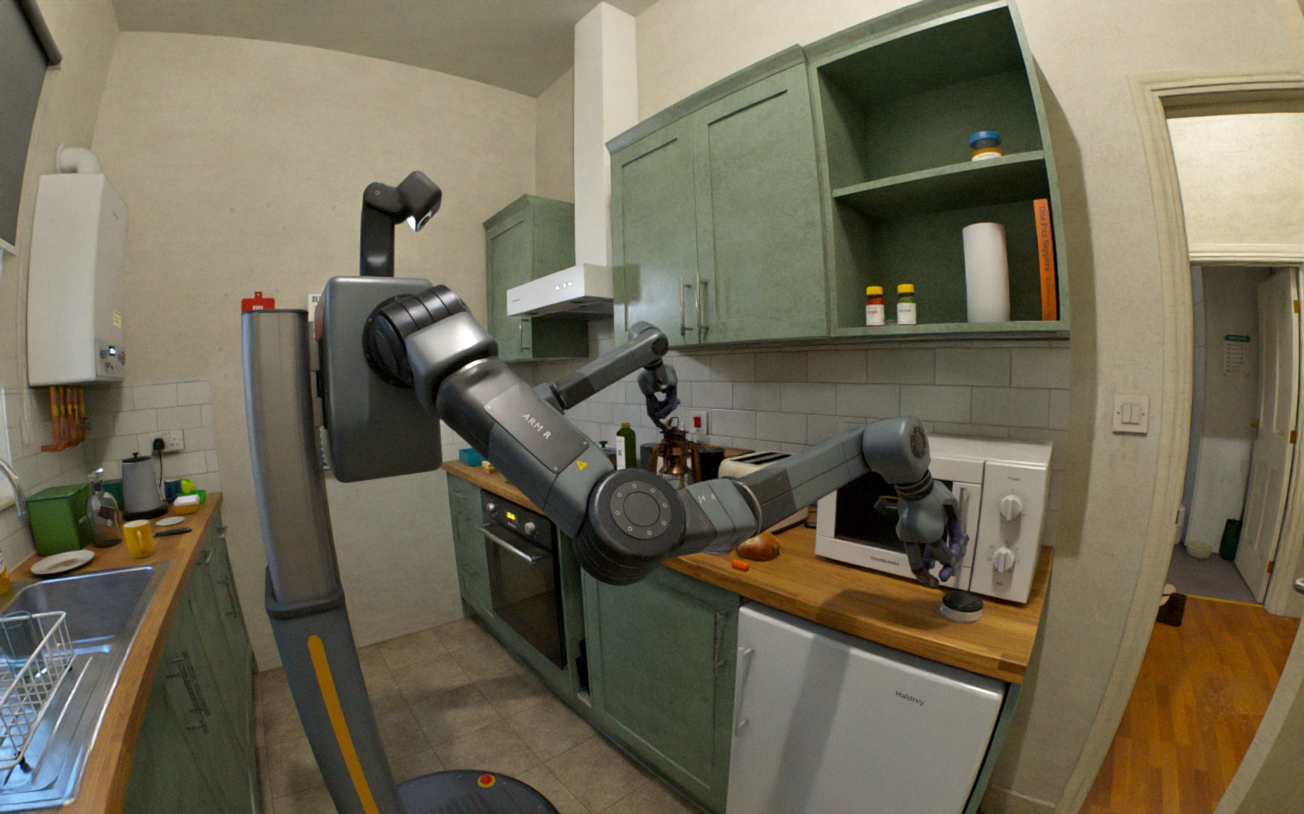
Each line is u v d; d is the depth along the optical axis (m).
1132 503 0.788
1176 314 0.675
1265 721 0.300
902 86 1.020
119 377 1.233
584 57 1.844
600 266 1.606
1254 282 1.779
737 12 1.446
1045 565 0.840
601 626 1.425
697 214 1.321
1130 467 0.791
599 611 1.424
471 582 2.313
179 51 1.278
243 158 1.599
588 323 2.302
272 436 0.561
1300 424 1.217
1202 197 1.502
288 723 1.464
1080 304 0.853
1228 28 0.407
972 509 0.760
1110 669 0.801
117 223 1.132
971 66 0.868
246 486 1.753
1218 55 0.453
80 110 0.948
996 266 0.842
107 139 1.162
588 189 1.898
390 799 0.654
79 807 0.228
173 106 1.332
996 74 0.873
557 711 1.734
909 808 0.669
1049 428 0.933
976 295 0.881
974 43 0.778
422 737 1.521
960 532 0.672
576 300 1.668
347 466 0.619
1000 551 0.704
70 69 0.783
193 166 1.456
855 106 1.142
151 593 0.733
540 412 0.518
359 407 0.605
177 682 0.669
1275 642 1.082
